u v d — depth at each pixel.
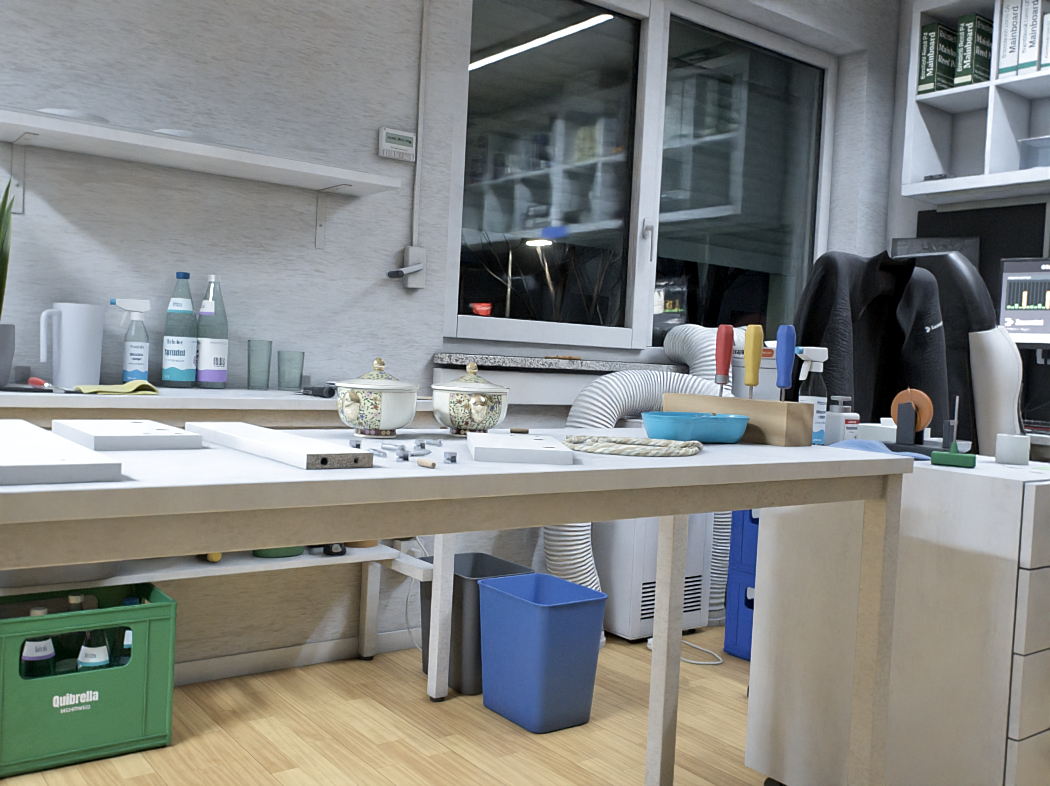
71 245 2.335
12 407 1.891
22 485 0.771
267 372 2.648
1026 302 3.649
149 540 0.825
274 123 2.621
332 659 2.805
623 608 3.126
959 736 1.691
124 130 2.189
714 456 1.326
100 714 2.065
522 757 2.199
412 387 1.333
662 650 1.838
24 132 2.126
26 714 1.978
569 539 2.989
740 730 2.431
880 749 1.497
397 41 2.829
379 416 1.310
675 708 1.852
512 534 3.181
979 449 2.900
